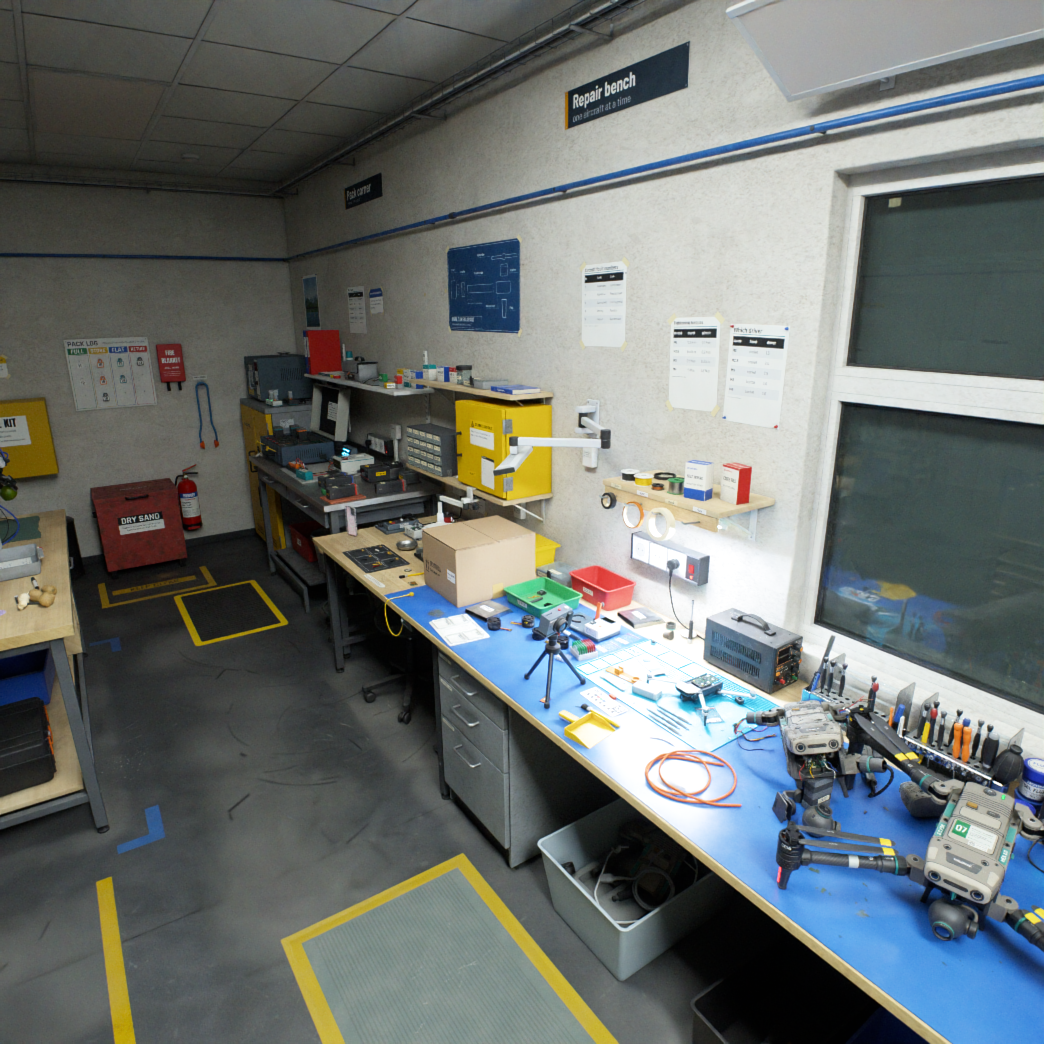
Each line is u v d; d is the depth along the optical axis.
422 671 3.417
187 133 3.851
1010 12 1.222
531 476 2.907
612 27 2.223
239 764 2.864
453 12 2.363
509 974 1.927
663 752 1.720
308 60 2.786
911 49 1.396
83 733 2.341
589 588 2.600
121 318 4.946
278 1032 1.757
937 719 1.729
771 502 2.027
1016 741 1.517
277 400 4.851
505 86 2.765
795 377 1.908
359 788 2.722
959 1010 1.044
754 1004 1.819
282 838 2.451
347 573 4.012
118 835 2.449
